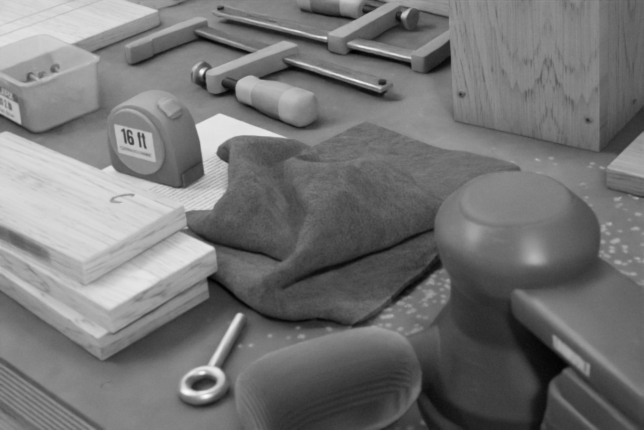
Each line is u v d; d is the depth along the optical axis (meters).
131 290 0.741
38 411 0.732
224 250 0.829
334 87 1.118
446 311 0.663
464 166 0.919
